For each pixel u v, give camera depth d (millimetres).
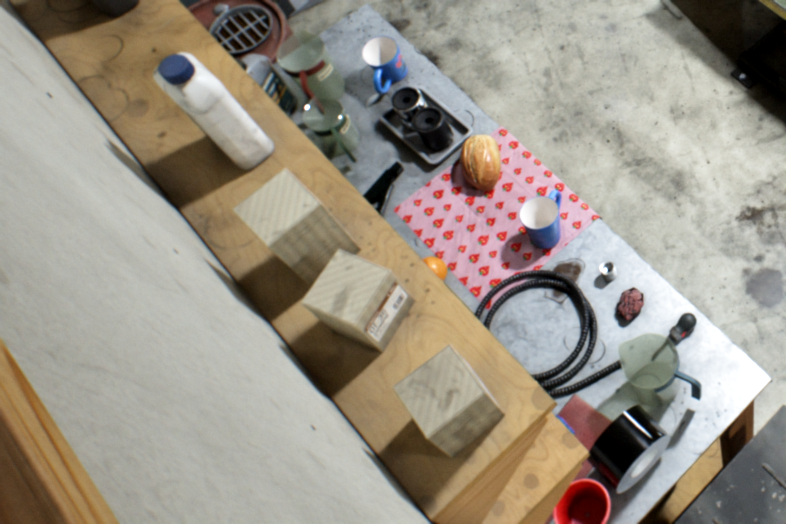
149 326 700
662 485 1853
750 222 3170
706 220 3173
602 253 2128
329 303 1174
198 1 2750
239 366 875
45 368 459
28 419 387
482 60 3540
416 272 1313
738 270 3073
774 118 3402
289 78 2393
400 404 1212
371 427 1196
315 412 1043
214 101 1272
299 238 1211
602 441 1763
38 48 1447
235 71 1503
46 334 497
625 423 1778
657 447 1808
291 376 1093
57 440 396
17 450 368
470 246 2135
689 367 1984
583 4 3694
